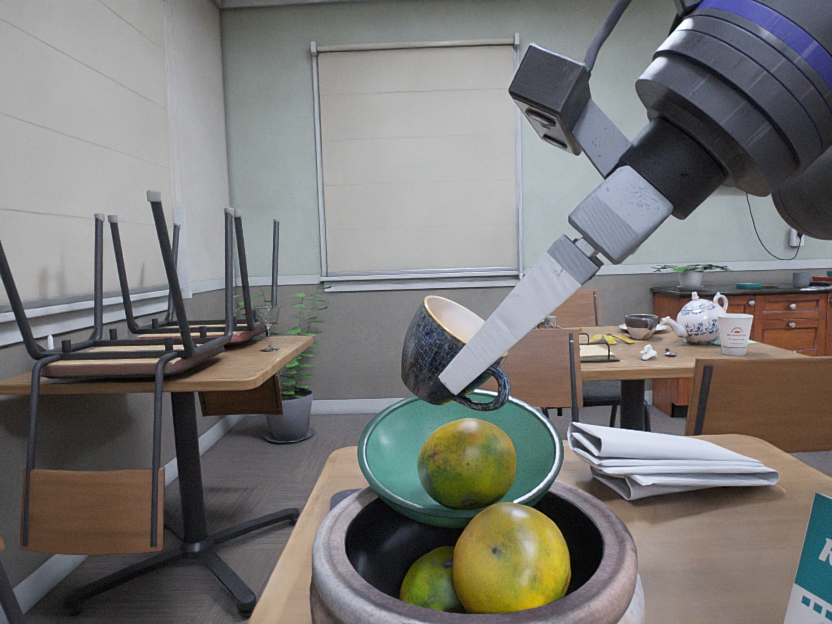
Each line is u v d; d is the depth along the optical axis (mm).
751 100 234
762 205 3387
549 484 407
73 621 1528
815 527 332
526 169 3393
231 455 2863
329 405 3562
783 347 3104
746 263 3419
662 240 3422
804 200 387
